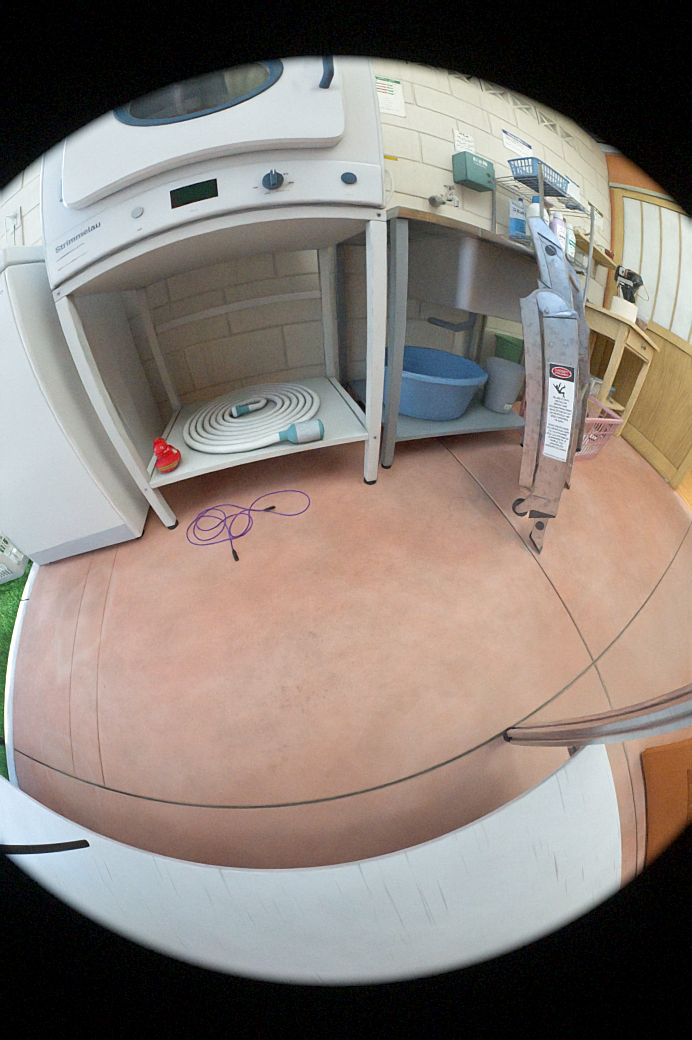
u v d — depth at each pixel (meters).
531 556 0.597
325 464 0.870
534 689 0.383
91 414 0.458
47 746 0.238
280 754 0.356
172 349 0.786
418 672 0.450
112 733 0.331
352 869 0.105
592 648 0.403
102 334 0.453
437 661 0.460
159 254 0.259
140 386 0.722
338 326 0.871
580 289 0.339
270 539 0.680
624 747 0.202
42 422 0.325
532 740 0.256
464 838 0.115
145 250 0.215
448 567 0.600
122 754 0.303
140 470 0.551
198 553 0.658
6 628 0.431
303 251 0.634
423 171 0.353
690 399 0.441
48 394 0.297
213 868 0.091
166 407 0.955
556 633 0.452
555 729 0.213
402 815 0.262
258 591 0.584
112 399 0.551
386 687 0.437
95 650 0.459
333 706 0.418
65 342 0.311
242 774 0.323
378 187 0.206
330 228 0.332
